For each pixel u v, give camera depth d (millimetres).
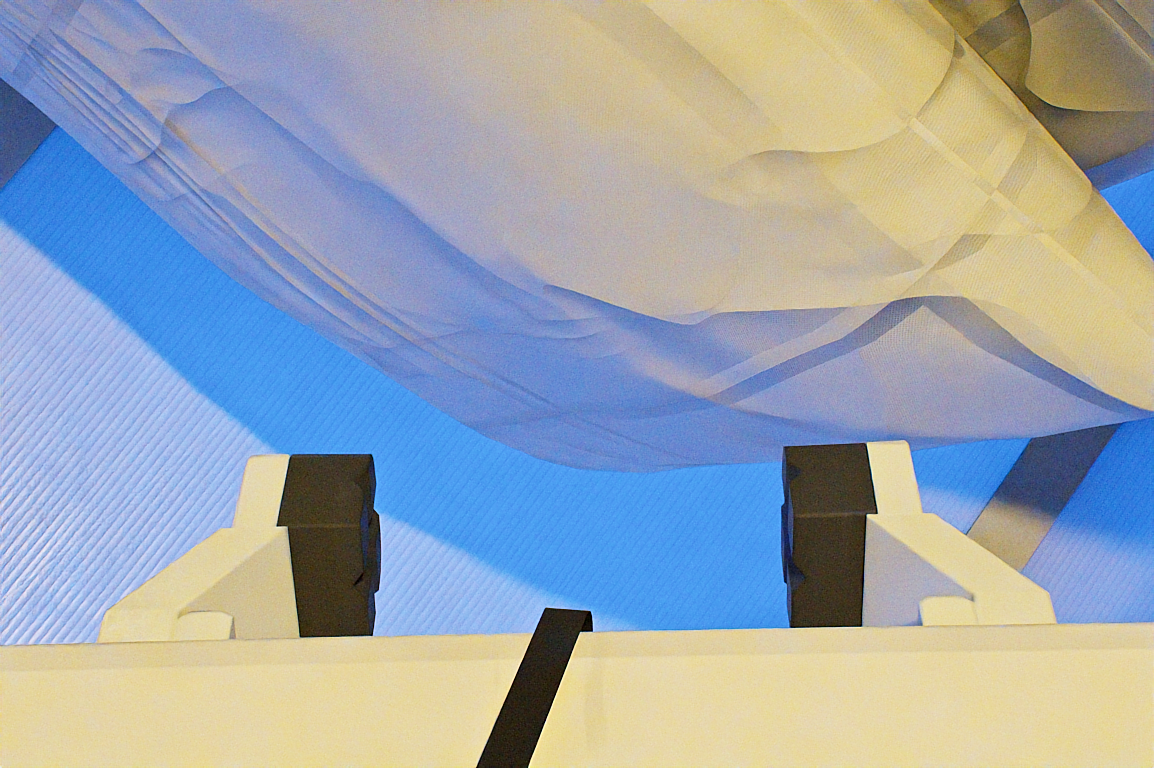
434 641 232
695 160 654
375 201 749
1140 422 1423
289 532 265
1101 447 1412
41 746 219
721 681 224
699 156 653
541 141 663
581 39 640
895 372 695
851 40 651
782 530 282
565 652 225
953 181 658
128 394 1257
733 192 658
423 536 1294
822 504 265
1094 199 679
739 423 771
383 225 763
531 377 830
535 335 765
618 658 228
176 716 222
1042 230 665
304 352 1286
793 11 646
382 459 1292
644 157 657
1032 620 244
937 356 682
